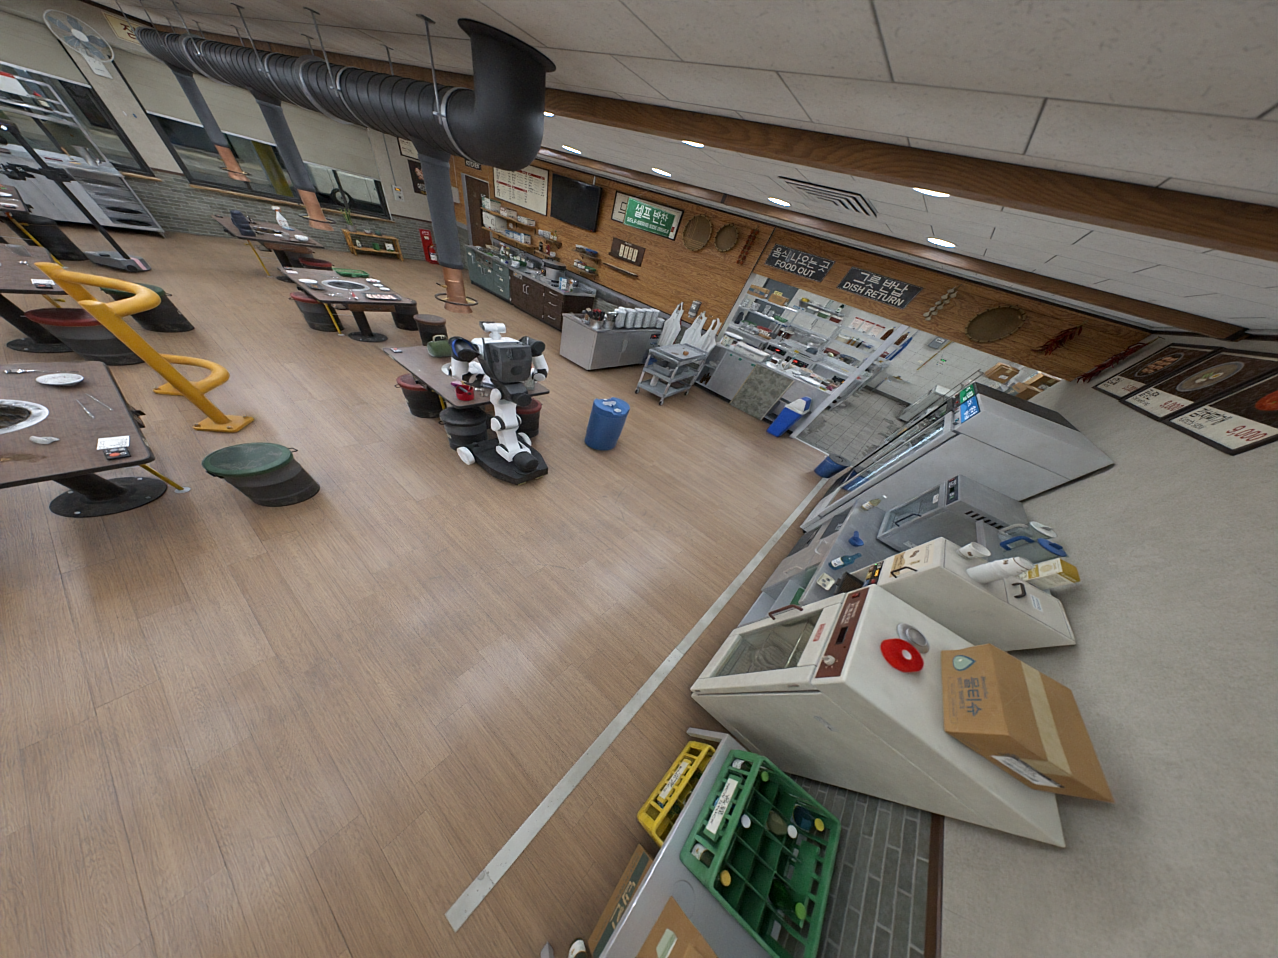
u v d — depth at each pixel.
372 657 1.552
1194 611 0.935
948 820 0.944
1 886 0.932
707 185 2.635
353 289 3.424
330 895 1.049
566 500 2.674
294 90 1.915
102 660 1.324
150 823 1.068
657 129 1.275
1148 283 1.465
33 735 1.143
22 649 1.292
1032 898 0.722
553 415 3.640
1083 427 2.158
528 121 1.228
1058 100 0.582
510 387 2.030
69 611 1.412
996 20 0.472
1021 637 1.126
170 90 4.196
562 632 1.860
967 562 1.235
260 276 4.531
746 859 1.020
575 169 4.713
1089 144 0.671
